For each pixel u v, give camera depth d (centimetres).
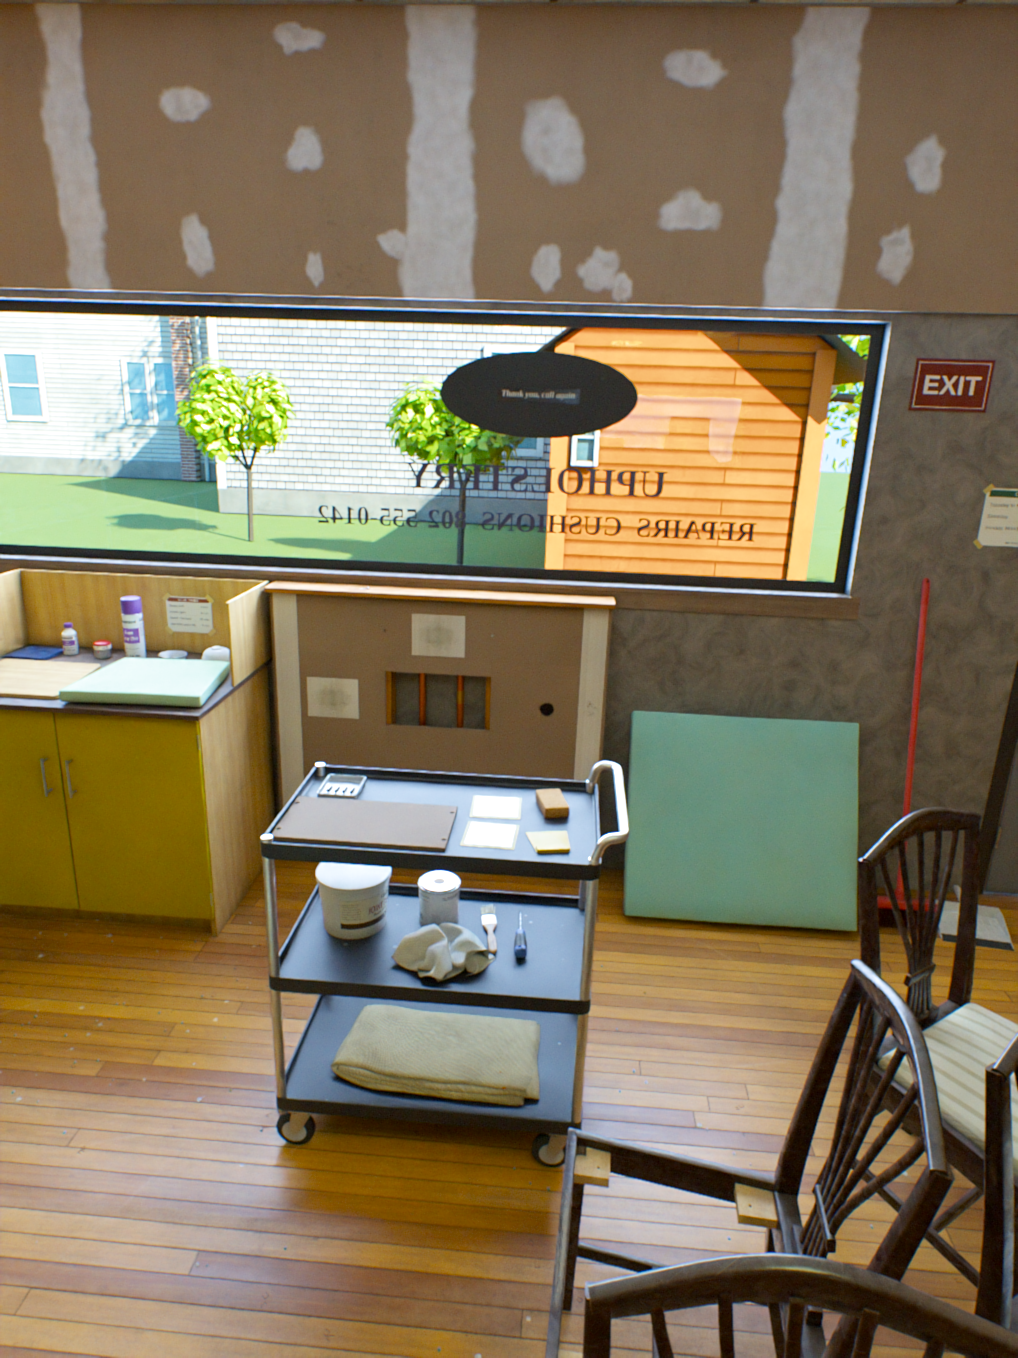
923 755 333.7
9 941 297.7
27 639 343.2
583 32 269.2
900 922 192.9
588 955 193.6
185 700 277.8
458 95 276.9
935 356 291.6
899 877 320.7
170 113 284.8
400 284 295.0
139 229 296.1
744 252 284.0
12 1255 189.3
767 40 266.2
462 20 270.7
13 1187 205.5
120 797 287.7
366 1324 177.6
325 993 201.9
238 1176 210.5
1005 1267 129.2
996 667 321.4
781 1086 244.8
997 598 313.9
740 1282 89.6
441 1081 219.8
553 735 331.9
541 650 322.1
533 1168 215.5
